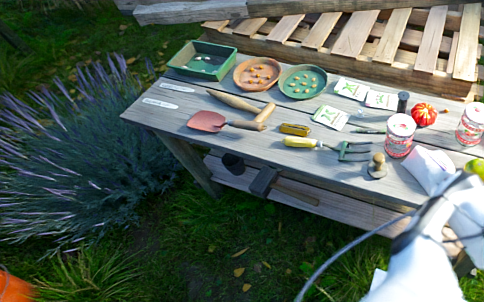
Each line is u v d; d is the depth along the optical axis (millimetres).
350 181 919
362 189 909
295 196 1342
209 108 1102
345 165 954
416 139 1017
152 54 2401
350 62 1275
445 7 1470
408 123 882
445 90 1235
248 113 1088
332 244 1468
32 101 2082
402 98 973
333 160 965
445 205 481
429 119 1012
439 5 1480
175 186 1672
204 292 1357
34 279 1377
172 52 2335
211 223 1523
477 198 517
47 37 2466
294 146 981
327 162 961
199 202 1580
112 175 1404
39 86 2148
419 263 381
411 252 398
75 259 1435
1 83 2020
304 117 1077
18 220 1121
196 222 1518
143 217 1566
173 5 1338
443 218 461
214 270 1406
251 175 1454
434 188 878
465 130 935
